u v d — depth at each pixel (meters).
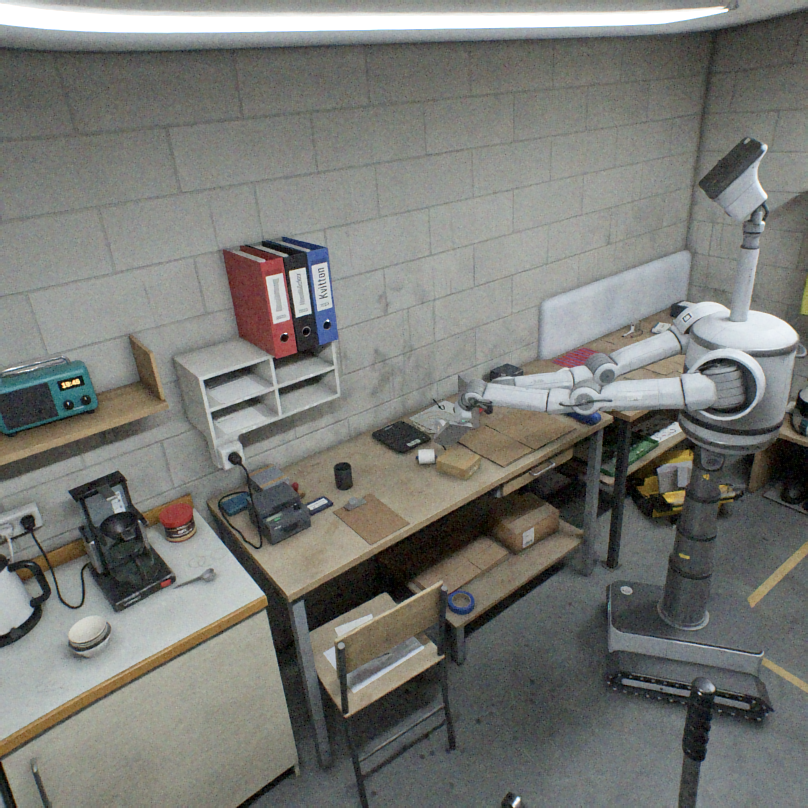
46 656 1.750
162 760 1.874
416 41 2.253
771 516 3.428
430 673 2.607
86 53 1.716
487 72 2.558
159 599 1.917
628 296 3.595
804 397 3.279
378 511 2.227
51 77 1.686
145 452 2.167
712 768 2.250
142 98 1.828
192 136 1.944
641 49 3.087
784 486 3.652
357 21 0.555
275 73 2.039
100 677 1.670
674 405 1.904
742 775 2.232
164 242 1.991
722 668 2.442
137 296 1.991
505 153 2.753
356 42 2.077
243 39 1.654
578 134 2.999
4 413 1.731
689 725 1.330
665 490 3.541
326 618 2.966
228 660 1.911
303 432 2.550
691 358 2.060
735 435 2.019
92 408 1.862
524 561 2.927
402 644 2.255
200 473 2.322
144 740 1.812
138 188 1.896
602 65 2.954
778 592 2.942
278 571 1.992
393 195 2.463
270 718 2.099
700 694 1.276
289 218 2.225
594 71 2.934
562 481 3.776
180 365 2.066
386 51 2.255
